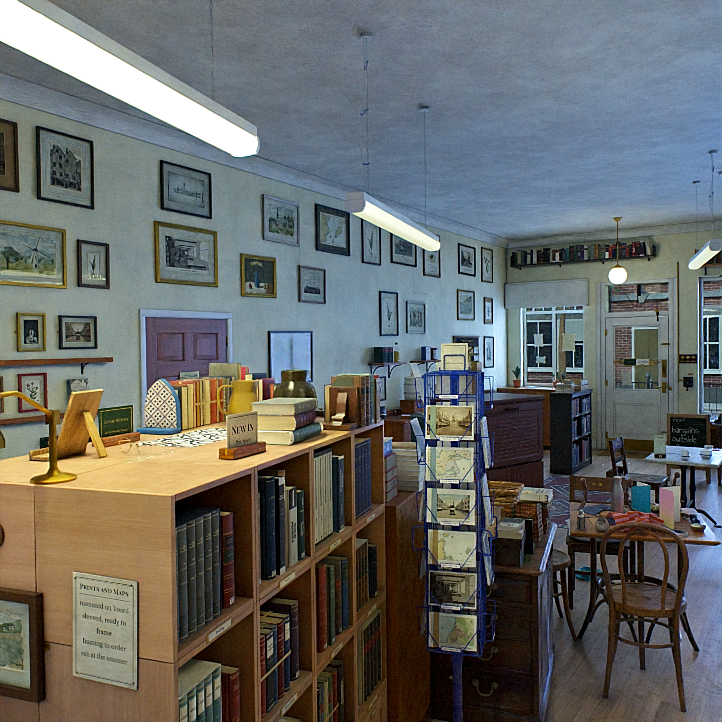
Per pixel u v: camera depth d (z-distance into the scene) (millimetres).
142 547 1443
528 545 3310
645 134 5891
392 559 2763
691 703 3399
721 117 5464
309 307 7316
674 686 3567
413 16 3705
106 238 5195
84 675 1498
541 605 3212
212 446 2094
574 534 3791
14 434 4593
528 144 6147
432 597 2628
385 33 3905
